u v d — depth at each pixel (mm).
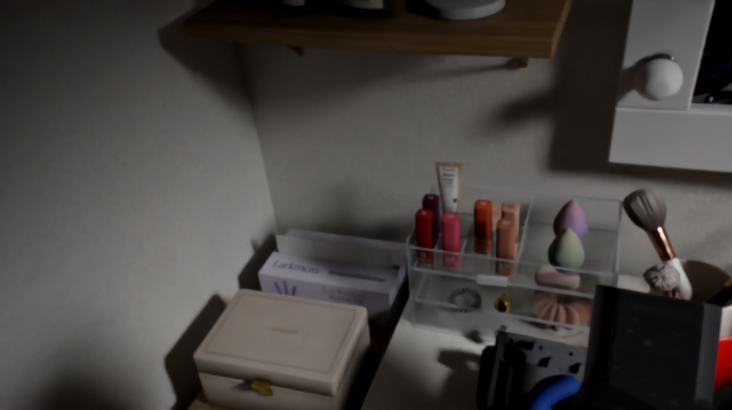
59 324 730
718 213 886
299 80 983
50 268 708
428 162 987
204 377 871
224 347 861
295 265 1019
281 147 1065
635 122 806
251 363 835
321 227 1134
